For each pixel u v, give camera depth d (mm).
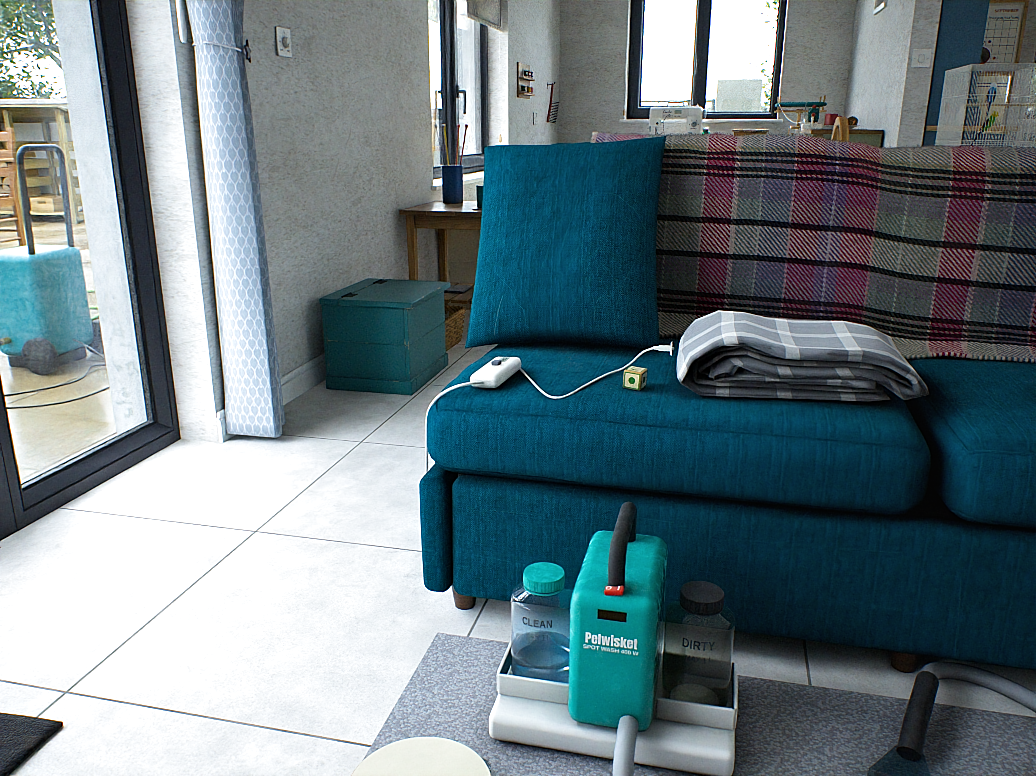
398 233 3770
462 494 1521
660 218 1899
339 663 1478
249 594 1695
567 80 6932
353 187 3284
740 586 1439
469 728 1310
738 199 1861
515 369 1587
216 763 1246
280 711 1357
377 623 1597
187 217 2316
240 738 1297
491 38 5344
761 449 1353
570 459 1431
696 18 6692
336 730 1314
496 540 1530
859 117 5714
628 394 1487
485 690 1398
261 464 2347
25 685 1420
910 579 1370
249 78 2529
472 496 1517
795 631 1445
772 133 6684
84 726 1322
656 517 1441
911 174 1778
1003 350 1747
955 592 1358
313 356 3058
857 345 1452
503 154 1894
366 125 3359
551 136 6812
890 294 1813
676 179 1889
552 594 1278
